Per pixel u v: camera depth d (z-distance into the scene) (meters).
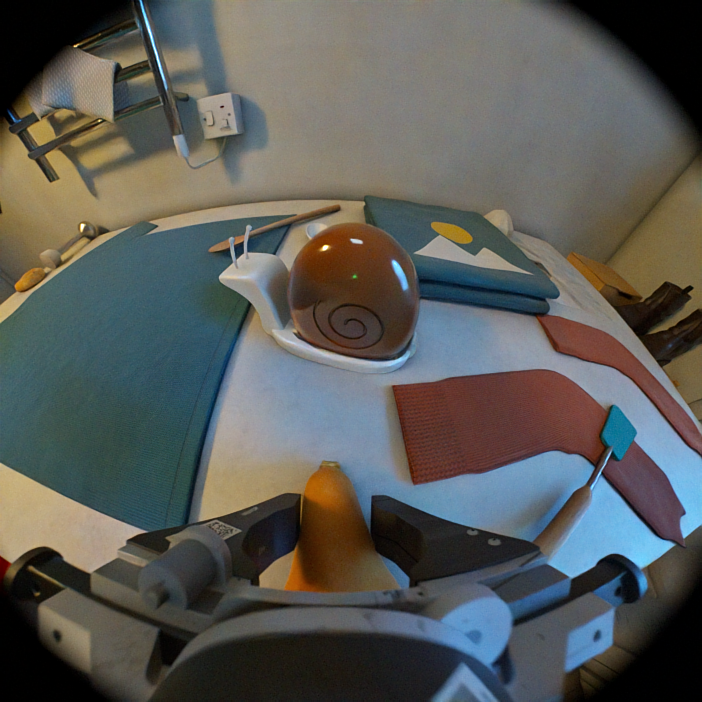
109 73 0.144
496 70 0.215
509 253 0.290
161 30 0.148
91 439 0.123
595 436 0.147
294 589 0.066
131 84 0.202
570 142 0.283
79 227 0.385
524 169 0.369
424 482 0.132
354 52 0.222
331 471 0.119
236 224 0.371
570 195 0.386
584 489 0.107
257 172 0.424
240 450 0.144
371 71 0.251
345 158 0.409
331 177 0.448
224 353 0.186
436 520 0.073
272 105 0.300
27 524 0.073
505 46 0.178
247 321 0.218
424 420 0.160
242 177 0.429
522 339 0.226
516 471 0.138
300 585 0.066
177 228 0.384
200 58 0.201
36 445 0.107
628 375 0.199
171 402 0.155
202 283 0.251
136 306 0.225
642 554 0.080
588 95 0.197
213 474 0.131
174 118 0.245
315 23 0.181
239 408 0.163
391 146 0.381
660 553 0.076
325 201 0.470
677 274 0.298
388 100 0.297
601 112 0.211
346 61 0.236
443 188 0.453
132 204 0.421
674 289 0.260
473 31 0.171
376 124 0.341
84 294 0.247
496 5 0.132
